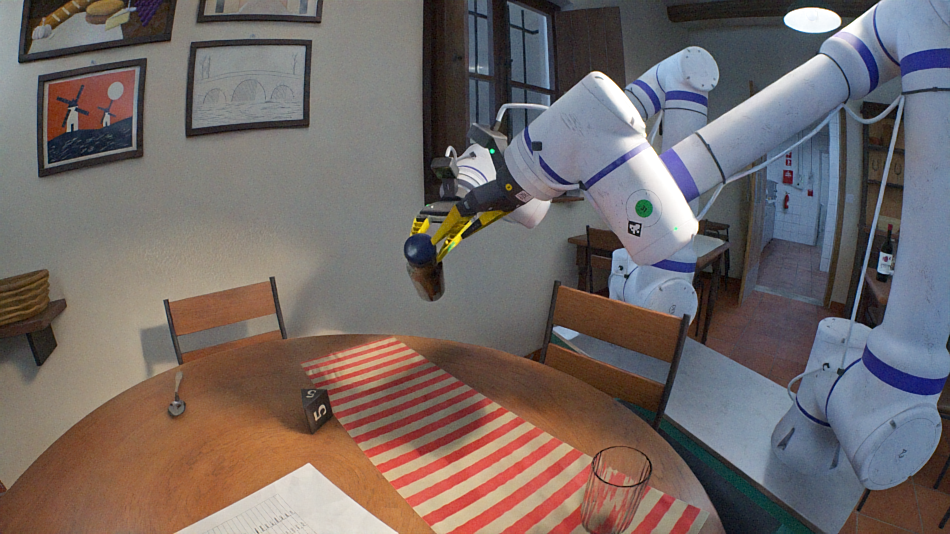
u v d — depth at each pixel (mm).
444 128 1415
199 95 879
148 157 817
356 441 513
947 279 200
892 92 1661
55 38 465
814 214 5741
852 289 2240
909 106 221
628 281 1001
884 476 248
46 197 581
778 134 401
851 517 675
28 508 184
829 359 452
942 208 197
